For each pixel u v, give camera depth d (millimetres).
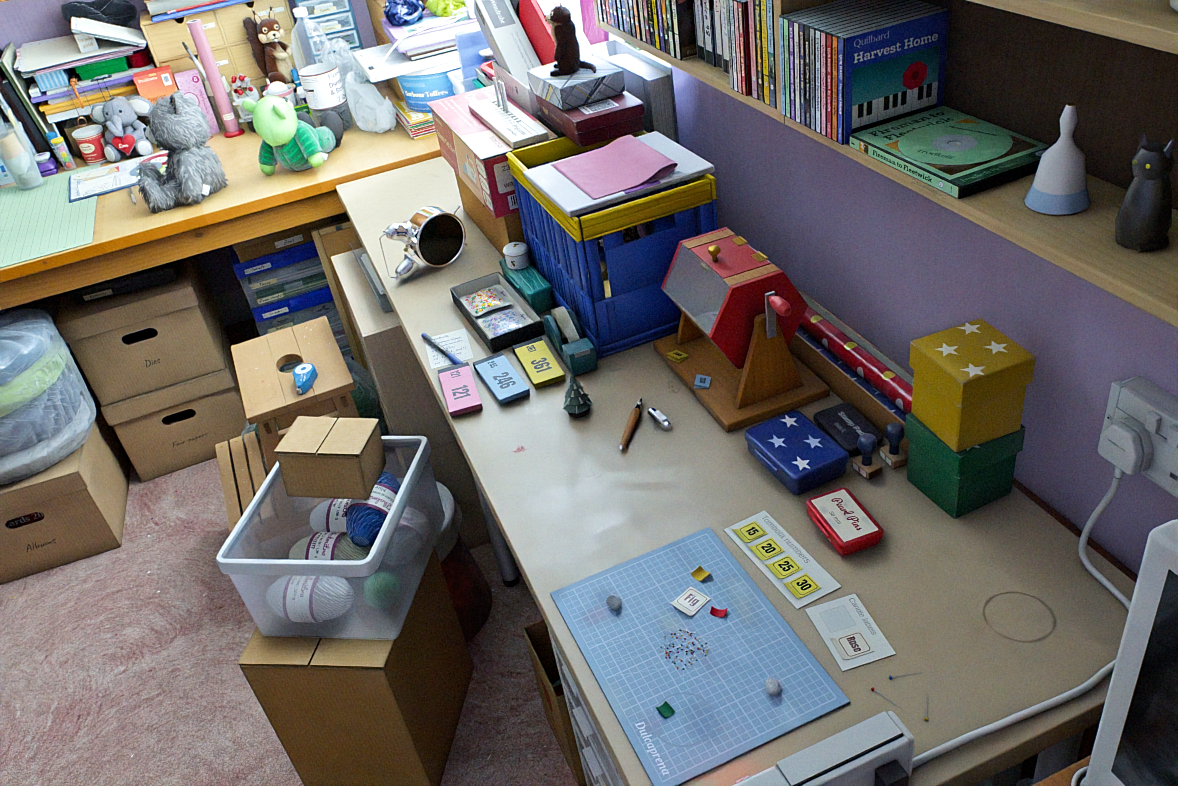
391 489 1727
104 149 2692
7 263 2208
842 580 1123
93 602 2349
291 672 1610
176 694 2075
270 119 2292
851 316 1548
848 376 1361
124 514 2607
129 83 2731
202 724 2000
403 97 2575
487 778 1804
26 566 2445
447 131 1924
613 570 1182
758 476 1290
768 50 1235
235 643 2173
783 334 1378
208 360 2623
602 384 1517
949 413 1106
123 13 2742
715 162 1833
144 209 2377
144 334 2670
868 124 1139
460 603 2043
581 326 1606
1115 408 1026
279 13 2769
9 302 2260
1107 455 1025
